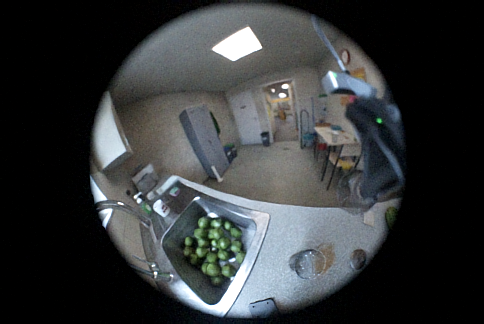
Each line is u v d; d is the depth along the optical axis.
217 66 1.125
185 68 0.803
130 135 0.701
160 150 1.252
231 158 2.768
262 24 0.318
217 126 2.451
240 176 2.038
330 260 0.092
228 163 2.551
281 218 0.277
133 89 0.425
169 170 1.421
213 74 1.376
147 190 0.659
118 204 0.059
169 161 1.428
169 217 0.365
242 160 2.685
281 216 0.284
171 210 0.415
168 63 0.506
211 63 0.968
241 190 1.650
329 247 0.126
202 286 0.105
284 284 0.086
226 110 3.008
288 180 1.535
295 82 1.850
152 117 1.026
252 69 1.599
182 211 0.394
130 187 0.527
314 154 1.794
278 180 1.613
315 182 1.278
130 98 0.503
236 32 0.410
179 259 0.198
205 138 1.828
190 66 0.816
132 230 0.171
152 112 1.003
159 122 1.174
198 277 0.148
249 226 0.380
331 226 0.175
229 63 1.139
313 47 0.609
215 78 1.594
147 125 0.966
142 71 0.318
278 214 0.294
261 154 2.694
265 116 2.848
